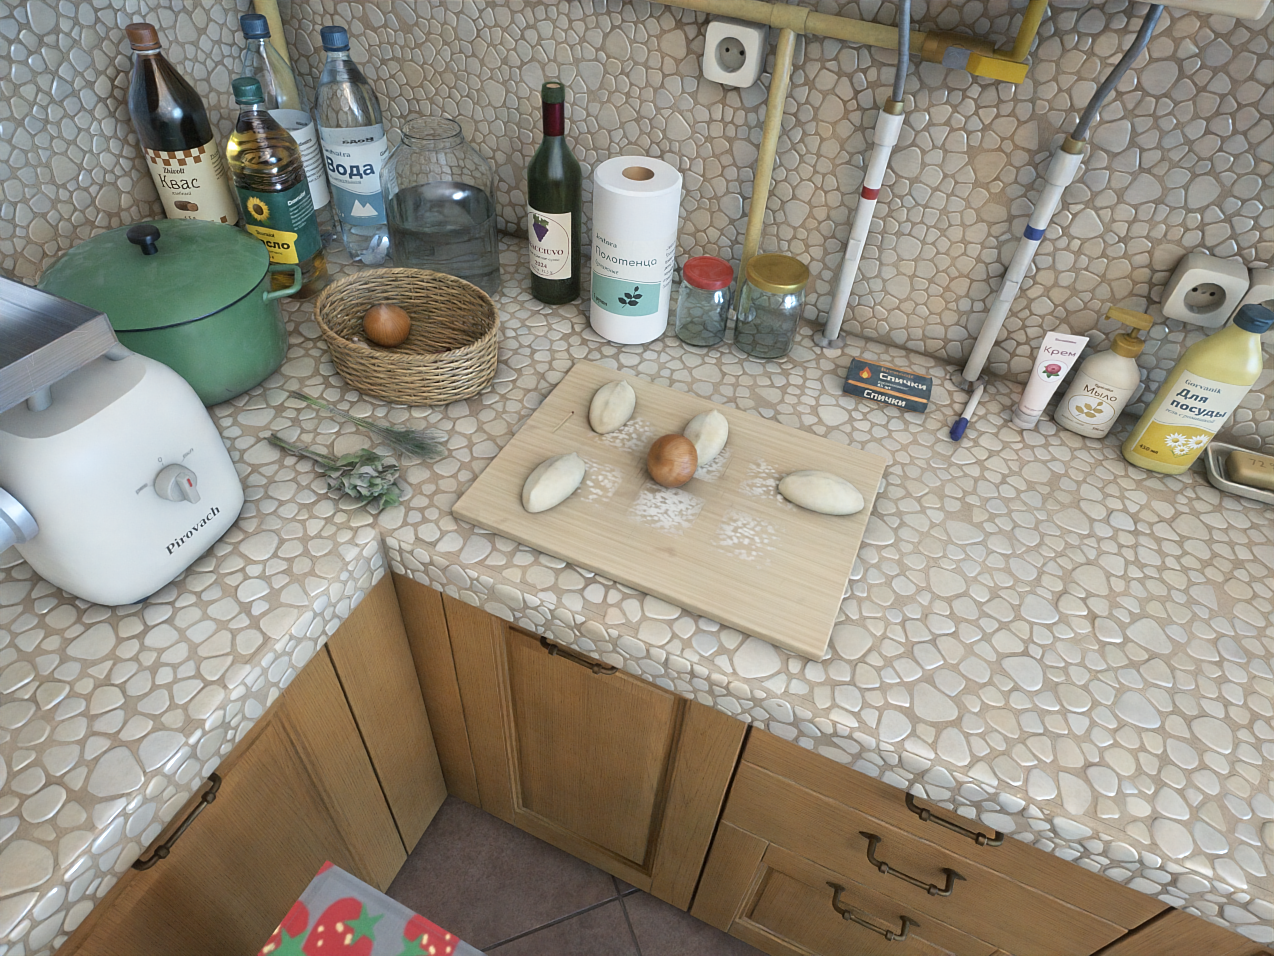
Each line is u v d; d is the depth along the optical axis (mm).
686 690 802
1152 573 885
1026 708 757
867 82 958
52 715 693
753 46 946
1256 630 839
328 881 600
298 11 1220
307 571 818
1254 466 975
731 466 942
